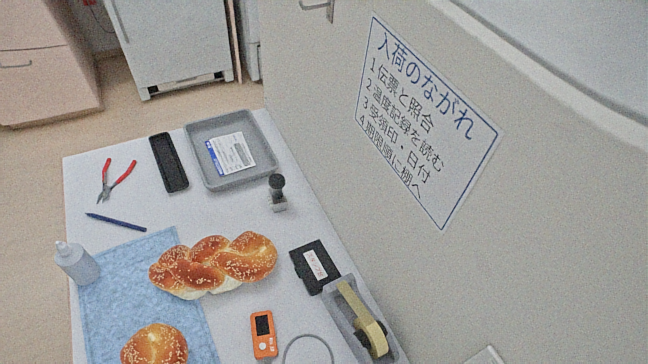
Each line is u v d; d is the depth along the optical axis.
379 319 0.599
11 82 1.823
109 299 0.650
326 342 0.614
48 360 1.347
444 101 0.341
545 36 0.306
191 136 0.901
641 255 0.230
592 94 0.265
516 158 0.286
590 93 0.266
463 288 0.402
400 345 0.613
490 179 0.318
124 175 0.817
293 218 0.766
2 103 1.879
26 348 1.372
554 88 0.248
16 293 1.496
